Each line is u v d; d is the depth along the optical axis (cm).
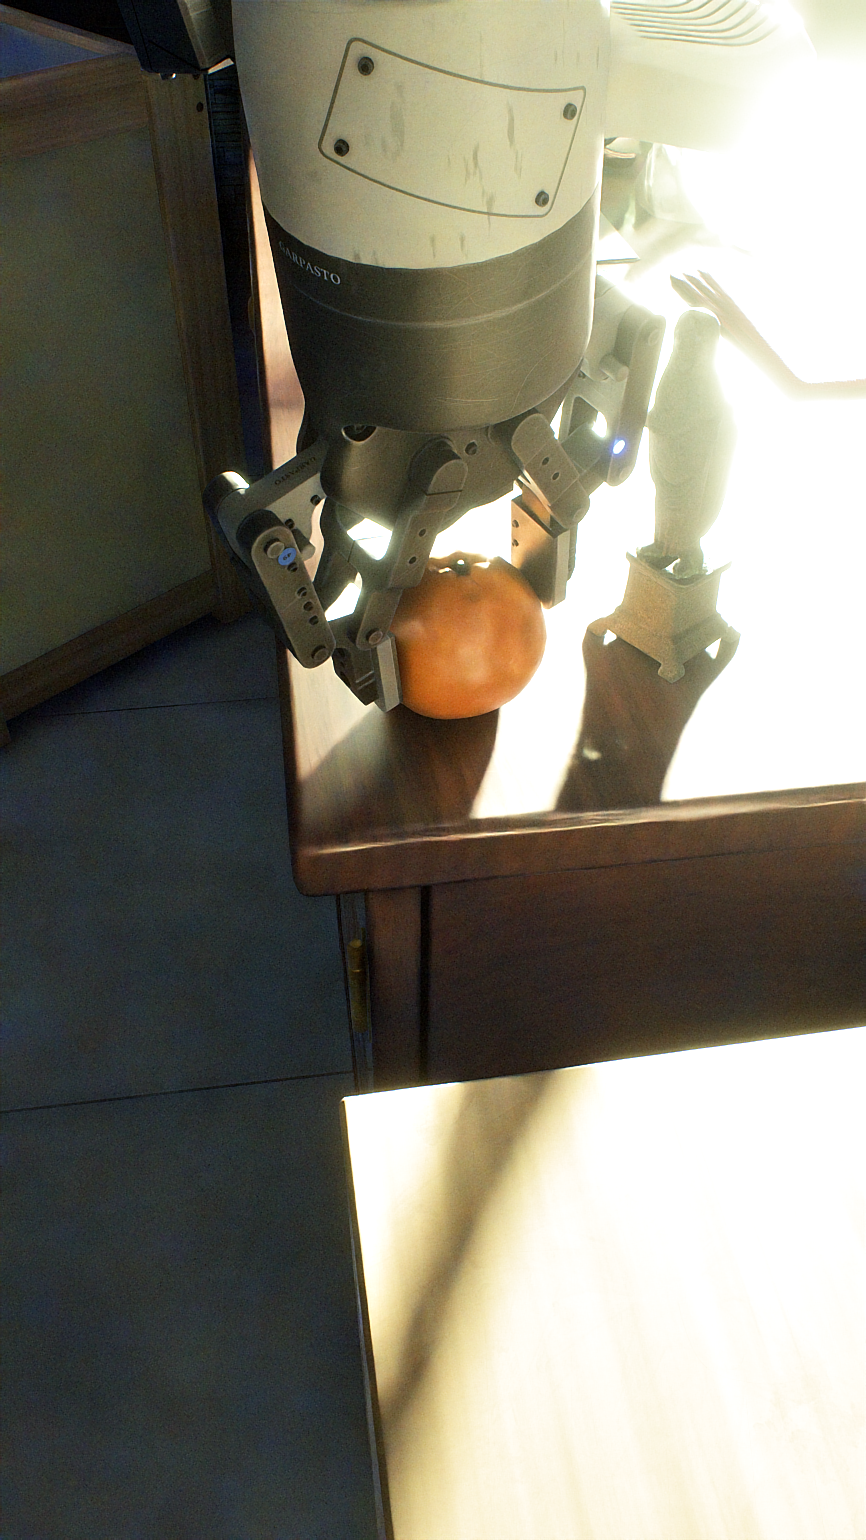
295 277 25.7
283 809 148.3
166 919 135.4
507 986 45.0
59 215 127.5
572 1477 24.0
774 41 24.2
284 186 23.8
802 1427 24.7
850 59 161.8
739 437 36.8
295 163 23.0
